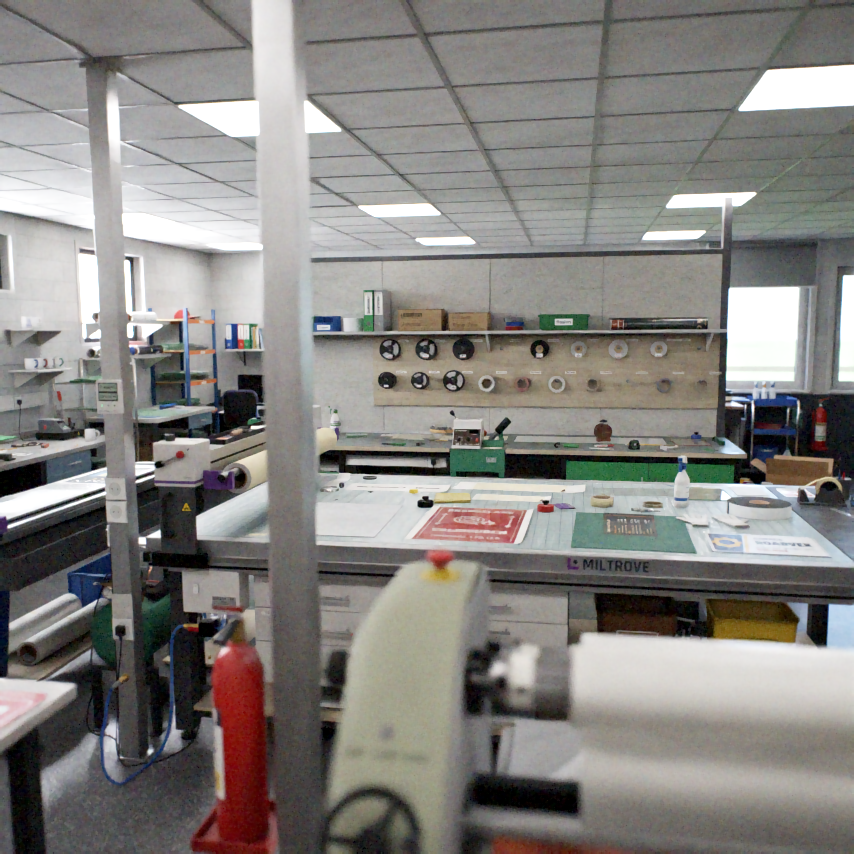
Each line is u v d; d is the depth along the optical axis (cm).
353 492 414.2
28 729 174.2
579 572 297.4
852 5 249.6
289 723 171.8
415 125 394.0
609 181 548.0
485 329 628.2
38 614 402.5
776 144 440.0
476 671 109.3
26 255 694.9
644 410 638.2
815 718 100.1
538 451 571.3
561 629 308.0
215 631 329.8
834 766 103.5
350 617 322.7
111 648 342.8
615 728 106.3
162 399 928.0
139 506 432.1
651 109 368.3
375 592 319.6
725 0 246.0
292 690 170.7
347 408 681.3
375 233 835.2
